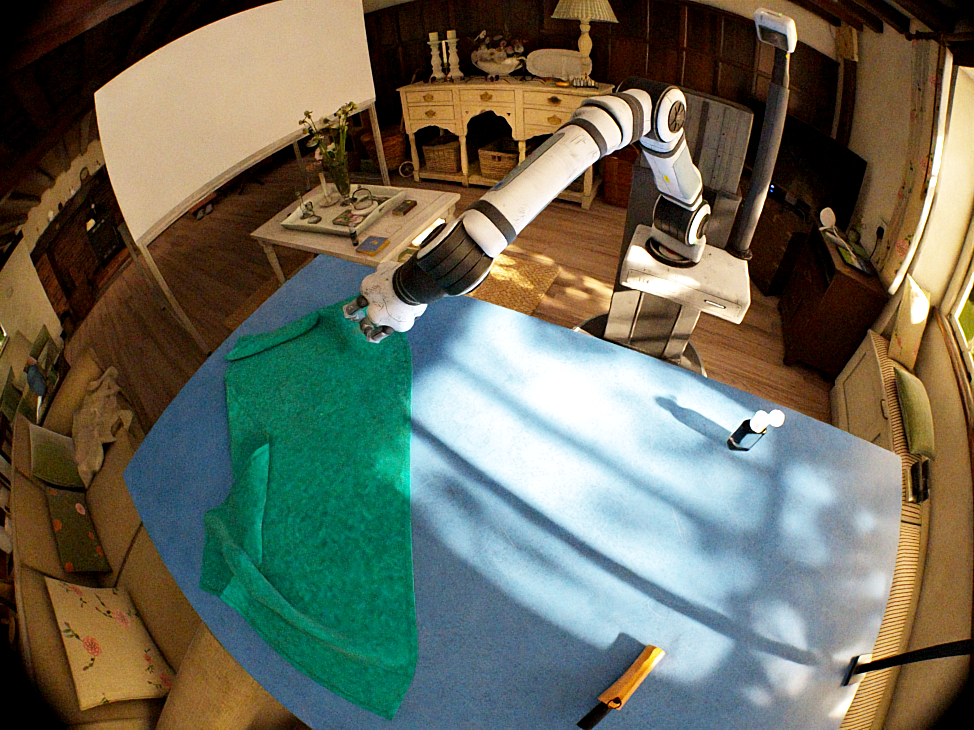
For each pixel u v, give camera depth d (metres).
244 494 0.428
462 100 2.255
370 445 0.505
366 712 0.253
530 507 0.442
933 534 0.327
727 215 0.786
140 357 1.783
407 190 1.730
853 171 1.112
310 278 0.794
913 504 0.476
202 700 0.235
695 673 0.265
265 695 0.358
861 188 1.179
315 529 0.418
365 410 0.545
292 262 2.264
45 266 1.493
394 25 2.360
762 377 1.465
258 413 0.544
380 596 0.363
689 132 0.696
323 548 0.401
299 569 0.378
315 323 0.664
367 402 0.555
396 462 0.487
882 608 0.186
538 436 0.509
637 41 1.810
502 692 0.284
